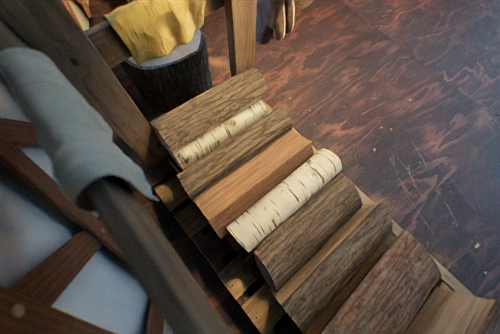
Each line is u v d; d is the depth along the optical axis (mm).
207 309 243
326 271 635
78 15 1264
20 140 467
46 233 445
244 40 722
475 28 1354
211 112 754
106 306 490
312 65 1237
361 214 742
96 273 520
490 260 870
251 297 723
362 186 979
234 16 629
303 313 612
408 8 1419
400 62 1249
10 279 329
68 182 228
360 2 1438
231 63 795
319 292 629
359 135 1074
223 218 663
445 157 1033
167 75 871
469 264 865
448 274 751
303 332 635
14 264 348
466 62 1252
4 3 334
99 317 453
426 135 1076
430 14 1399
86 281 475
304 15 1389
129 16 483
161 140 738
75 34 417
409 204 951
